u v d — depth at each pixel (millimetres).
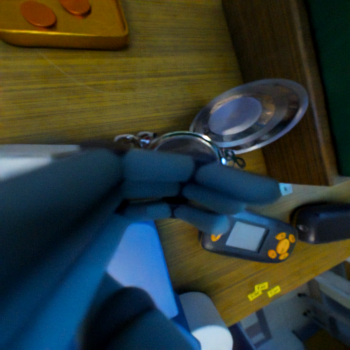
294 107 92
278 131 113
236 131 133
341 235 162
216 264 152
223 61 142
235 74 147
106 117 117
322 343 1366
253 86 83
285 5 97
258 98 98
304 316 1543
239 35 133
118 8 108
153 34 123
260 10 111
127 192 52
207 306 131
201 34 135
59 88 107
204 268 148
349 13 81
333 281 1304
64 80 108
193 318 117
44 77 104
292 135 125
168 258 137
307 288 1534
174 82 130
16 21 96
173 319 102
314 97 103
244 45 132
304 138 117
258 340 1382
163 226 134
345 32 85
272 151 148
